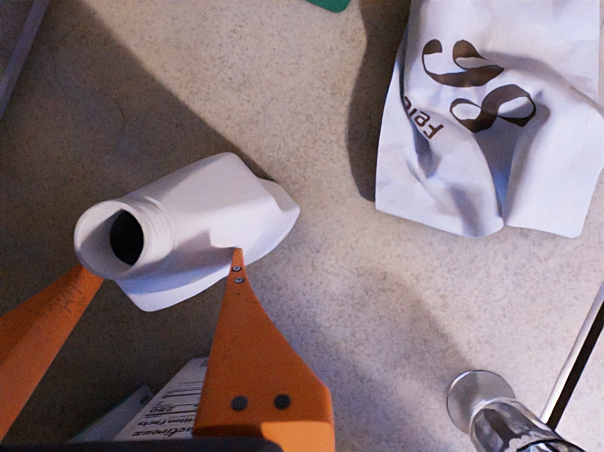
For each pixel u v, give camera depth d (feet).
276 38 1.357
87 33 1.403
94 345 1.405
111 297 1.400
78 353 1.409
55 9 1.410
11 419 0.434
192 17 1.377
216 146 1.373
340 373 1.347
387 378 1.336
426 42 1.126
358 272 1.342
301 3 1.351
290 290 1.357
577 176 1.170
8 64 1.396
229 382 0.386
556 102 1.059
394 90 1.239
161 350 1.389
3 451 0.313
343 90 1.343
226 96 1.370
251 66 1.364
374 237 1.338
